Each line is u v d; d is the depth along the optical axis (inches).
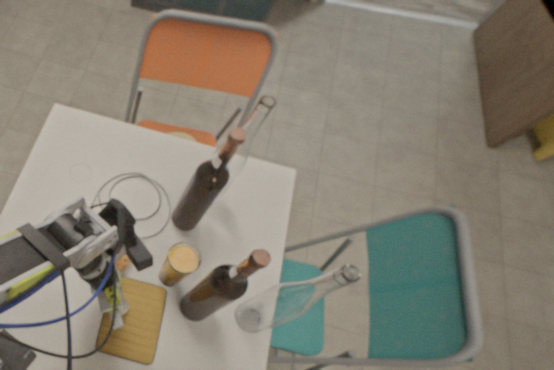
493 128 74.09
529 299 63.20
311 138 74.90
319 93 79.18
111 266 20.00
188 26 41.56
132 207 34.62
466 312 29.16
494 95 75.91
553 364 59.44
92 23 85.87
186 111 76.96
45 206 34.48
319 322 43.28
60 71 80.37
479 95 79.07
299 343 42.35
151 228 33.85
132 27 85.63
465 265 30.26
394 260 35.50
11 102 76.98
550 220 68.65
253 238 33.68
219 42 42.06
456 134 75.44
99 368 29.29
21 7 87.28
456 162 73.02
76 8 87.54
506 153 73.85
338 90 79.50
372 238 37.80
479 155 73.64
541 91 67.08
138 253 21.09
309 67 81.81
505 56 75.90
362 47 83.95
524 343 60.54
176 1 83.56
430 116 77.06
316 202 69.50
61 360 29.46
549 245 66.84
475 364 59.18
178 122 75.87
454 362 28.66
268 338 30.38
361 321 61.33
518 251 66.34
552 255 66.16
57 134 37.55
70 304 31.13
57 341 30.00
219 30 41.29
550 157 73.63
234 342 30.21
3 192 69.05
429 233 33.74
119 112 76.54
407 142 74.70
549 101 65.27
